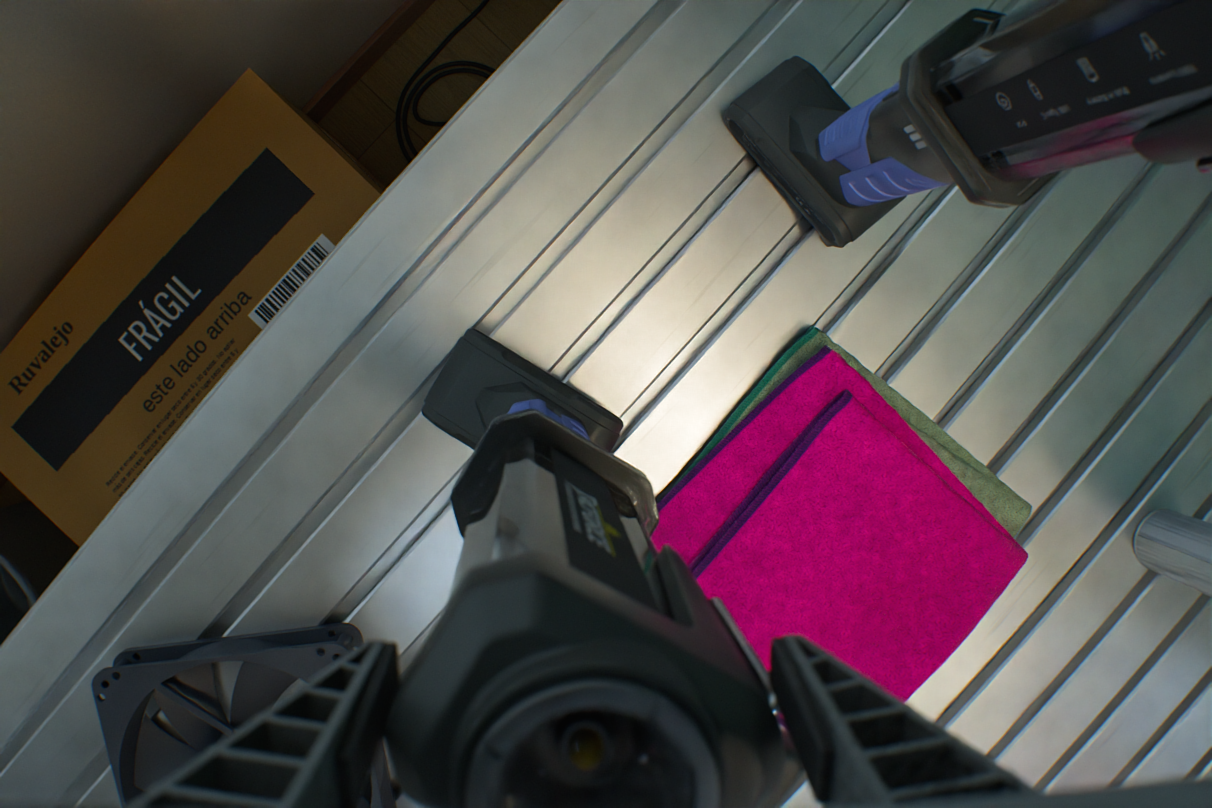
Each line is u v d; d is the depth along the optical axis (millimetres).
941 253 467
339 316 445
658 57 446
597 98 445
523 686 111
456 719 116
